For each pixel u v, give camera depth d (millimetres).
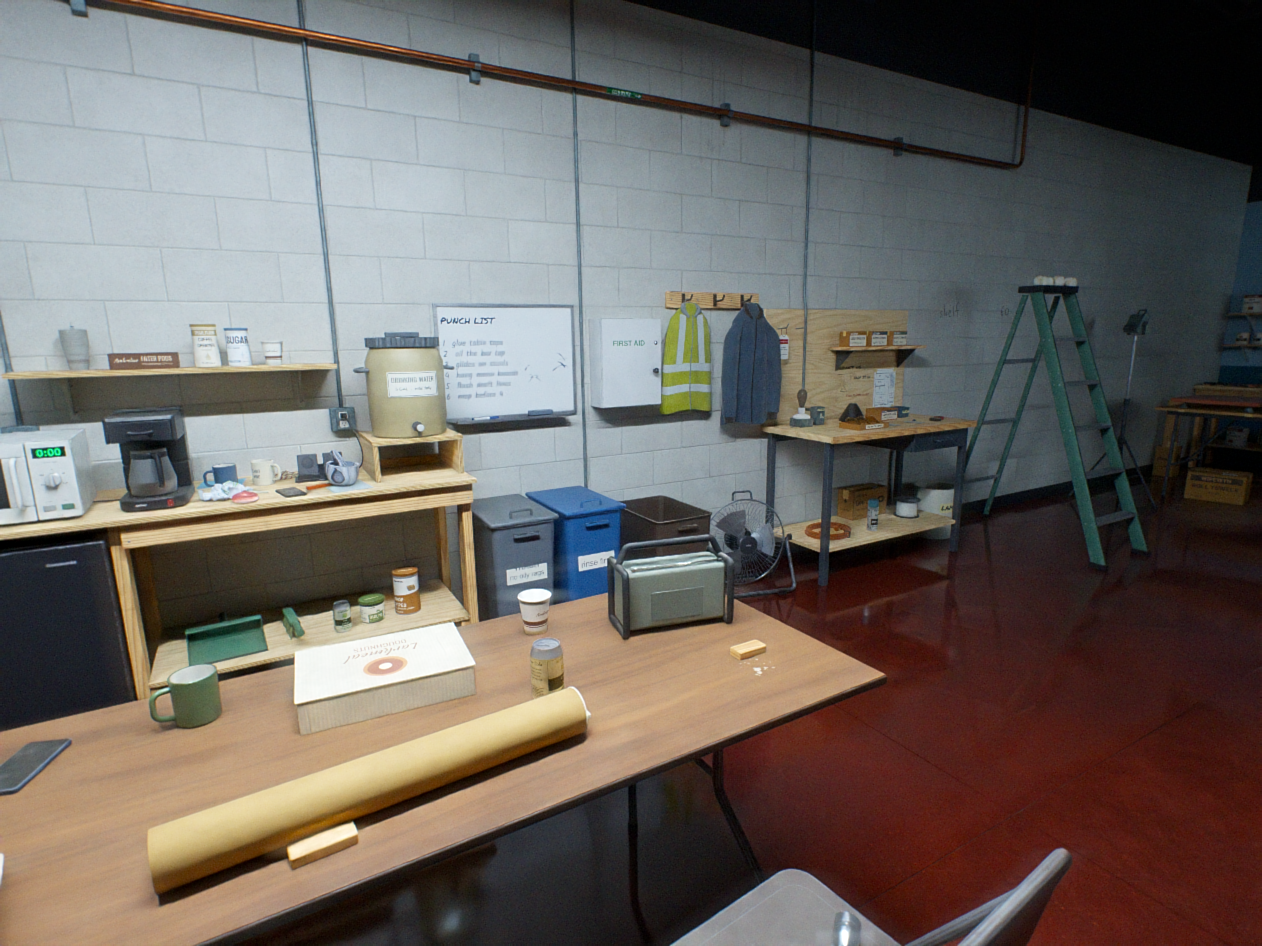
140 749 1239
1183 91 6124
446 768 1094
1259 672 2950
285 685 1462
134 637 2353
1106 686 2851
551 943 1677
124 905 896
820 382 4476
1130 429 6695
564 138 3358
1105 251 5935
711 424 4112
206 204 2684
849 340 4369
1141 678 2913
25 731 1302
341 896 921
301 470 2780
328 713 1289
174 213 2638
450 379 3269
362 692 1311
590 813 2132
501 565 2984
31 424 2533
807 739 2506
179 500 2369
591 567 3214
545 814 1071
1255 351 7179
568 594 3220
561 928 1719
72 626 2237
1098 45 5383
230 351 2657
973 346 5244
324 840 982
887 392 4815
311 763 1192
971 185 4916
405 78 2960
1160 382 6837
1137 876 1859
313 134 2804
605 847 1989
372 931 1717
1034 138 5183
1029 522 5305
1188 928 1696
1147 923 1711
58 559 2188
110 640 2296
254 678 1494
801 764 2361
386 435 2784
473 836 1014
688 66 3628
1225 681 2879
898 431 4059
